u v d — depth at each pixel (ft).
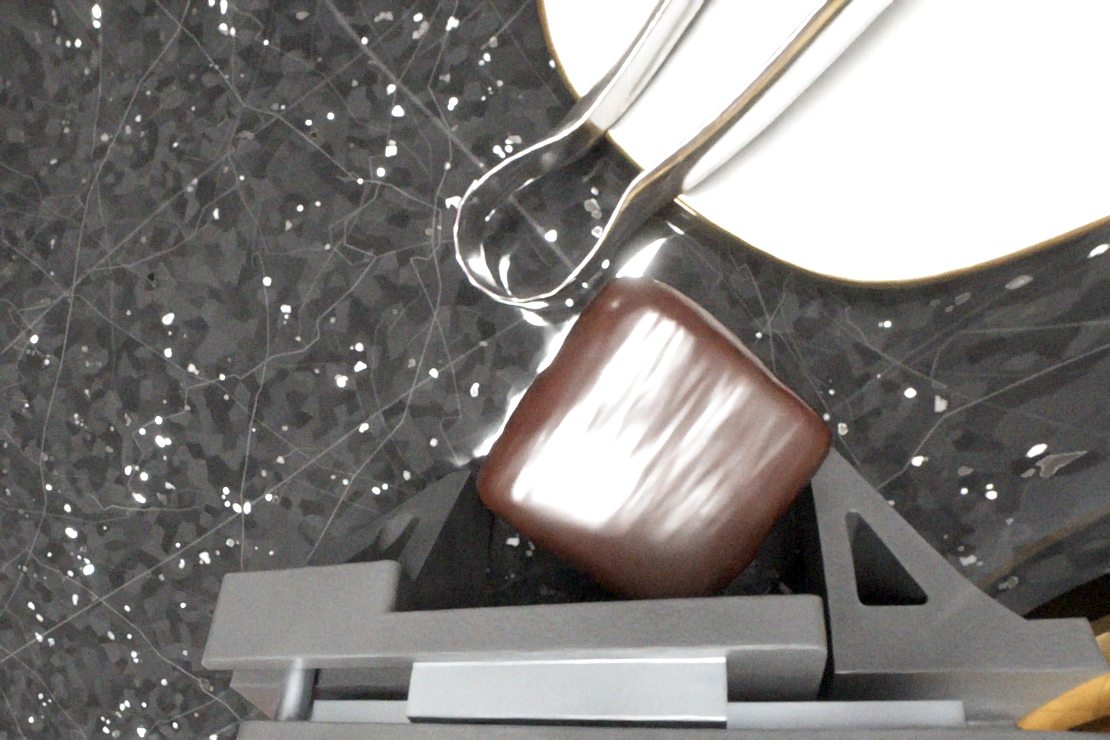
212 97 0.519
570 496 0.413
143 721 0.732
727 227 0.408
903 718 0.276
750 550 0.395
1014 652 0.313
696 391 0.374
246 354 0.581
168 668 0.702
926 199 0.385
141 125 0.542
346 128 0.501
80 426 0.648
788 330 0.454
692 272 0.464
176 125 0.535
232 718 0.697
